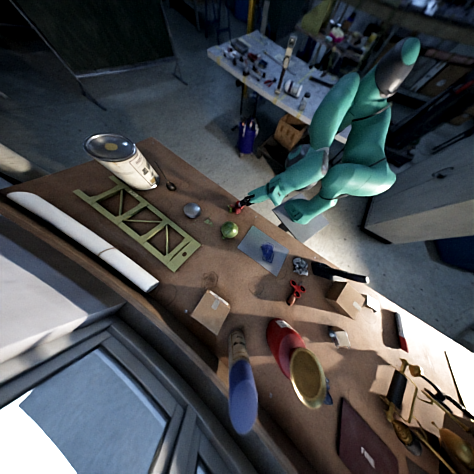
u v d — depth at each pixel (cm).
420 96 336.0
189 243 51.0
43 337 30.9
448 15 286.5
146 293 43.4
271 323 44.8
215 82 275.0
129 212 52.2
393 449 41.3
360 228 185.5
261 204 175.3
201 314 39.4
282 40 412.9
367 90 43.9
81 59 169.7
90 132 172.1
